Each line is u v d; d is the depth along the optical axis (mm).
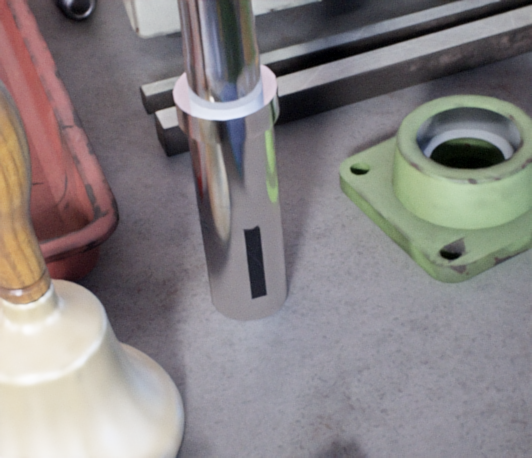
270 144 420
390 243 489
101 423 398
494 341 446
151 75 591
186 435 425
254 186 423
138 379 417
